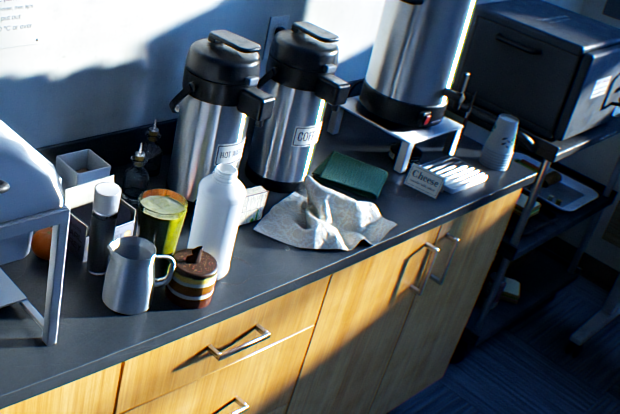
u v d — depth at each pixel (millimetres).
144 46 1754
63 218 1183
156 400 1481
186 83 1617
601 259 3122
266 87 1766
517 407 2460
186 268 1397
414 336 2103
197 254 1404
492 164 2042
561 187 2751
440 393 2500
